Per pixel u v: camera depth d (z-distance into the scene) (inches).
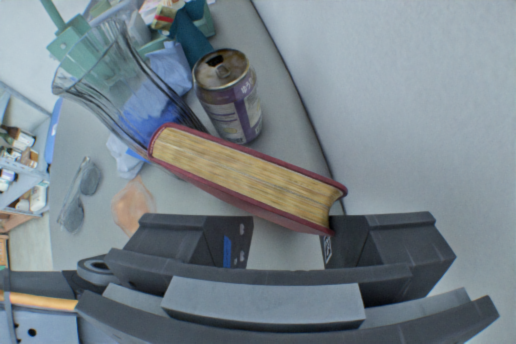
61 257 10.04
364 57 4.66
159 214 2.47
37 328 2.26
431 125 3.26
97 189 11.00
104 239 10.20
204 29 12.58
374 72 4.53
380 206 6.37
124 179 11.00
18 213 35.75
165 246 2.07
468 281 2.68
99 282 4.55
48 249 42.12
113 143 11.29
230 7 14.35
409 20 2.62
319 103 9.29
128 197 10.69
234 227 3.72
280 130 11.01
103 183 11.06
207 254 2.39
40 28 14.37
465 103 2.25
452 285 3.19
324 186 3.74
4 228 42.56
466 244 2.79
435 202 3.67
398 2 2.60
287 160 10.59
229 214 10.13
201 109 11.69
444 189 3.31
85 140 12.07
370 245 2.01
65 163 11.80
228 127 8.64
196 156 4.05
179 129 4.14
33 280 2.92
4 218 40.53
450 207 3.20
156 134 4.21
